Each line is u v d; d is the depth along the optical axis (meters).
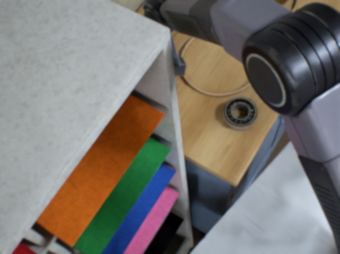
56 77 0.445
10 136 0.421
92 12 0.476
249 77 0.423
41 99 0.436
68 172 0.413
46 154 0.411
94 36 0.462
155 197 0.806
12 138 0.420
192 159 0.931
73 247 0.692
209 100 0.983
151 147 0.714
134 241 0.922
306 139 0.405
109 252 0.771
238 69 1.010
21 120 0.428
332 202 0.429
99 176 0.564
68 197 0.556
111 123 0.594
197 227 1.659
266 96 0.405
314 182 0.441
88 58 0.451
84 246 0.657
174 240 1.607
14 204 0.393
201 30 0.503
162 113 0.594
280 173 0.957
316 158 0.409
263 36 0.375
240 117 0.960
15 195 0.397
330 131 0.387
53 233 0.538
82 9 0.478
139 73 0.446
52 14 0.479
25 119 0.428
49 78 0.445
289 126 0.422
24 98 0.438
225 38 0.449
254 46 0.378
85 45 0.458
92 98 0.432
